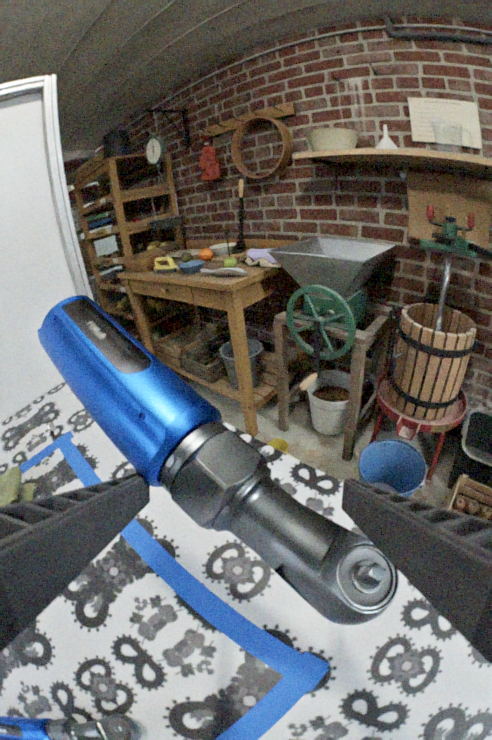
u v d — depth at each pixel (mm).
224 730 121
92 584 251
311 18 590
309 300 1072
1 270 440
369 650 177
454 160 635
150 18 491
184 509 97
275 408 1804
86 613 219
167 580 262
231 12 546
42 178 430
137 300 1817
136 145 1855
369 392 1675
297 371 1811
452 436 1401
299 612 224
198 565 277
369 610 73
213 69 1110
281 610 228
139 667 175
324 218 1324
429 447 1338
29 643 167
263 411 1793
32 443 459
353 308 1173
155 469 101
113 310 2351
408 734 84
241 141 1299
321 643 193
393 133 871
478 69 420
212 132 1378
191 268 1310
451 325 1046
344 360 1591
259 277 1220
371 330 1144
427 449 1359
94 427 487
